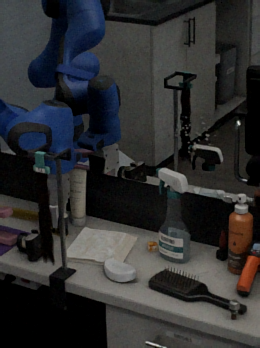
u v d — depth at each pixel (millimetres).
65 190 2226
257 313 1892
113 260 2072
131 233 2268
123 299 1967
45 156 1889
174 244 2090
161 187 2089
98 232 2251
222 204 2135
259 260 1985
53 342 2639
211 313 1897
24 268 2103
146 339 1985
